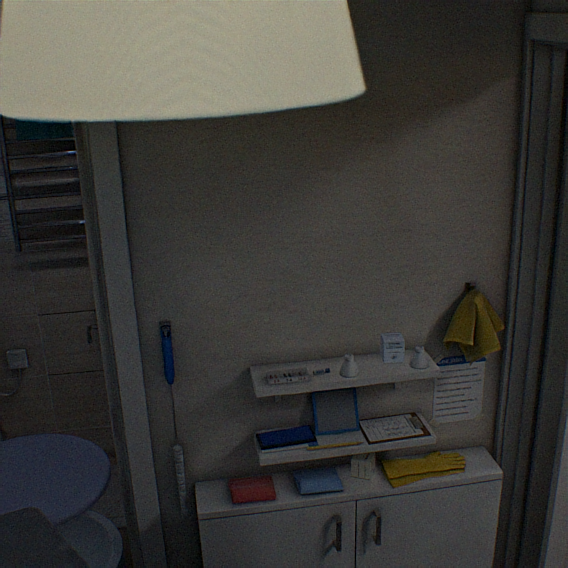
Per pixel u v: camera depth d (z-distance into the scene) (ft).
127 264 5.719
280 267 5.990
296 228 5.900
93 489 6.614
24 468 6.949
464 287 6.327
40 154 9.906
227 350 6.162
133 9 1.482
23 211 10.127
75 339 11.179
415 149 5.838
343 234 5.982
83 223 10.324
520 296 6.336
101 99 1.518
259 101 1.560
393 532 6.532
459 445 6.888
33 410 11.462
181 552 6.791
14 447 7.310
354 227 5.977
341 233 5.976
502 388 6.679
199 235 5.789
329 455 6.172
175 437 6.288
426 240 6.119
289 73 1.593
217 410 6.338
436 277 6.250
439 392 6.641
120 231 5.622
